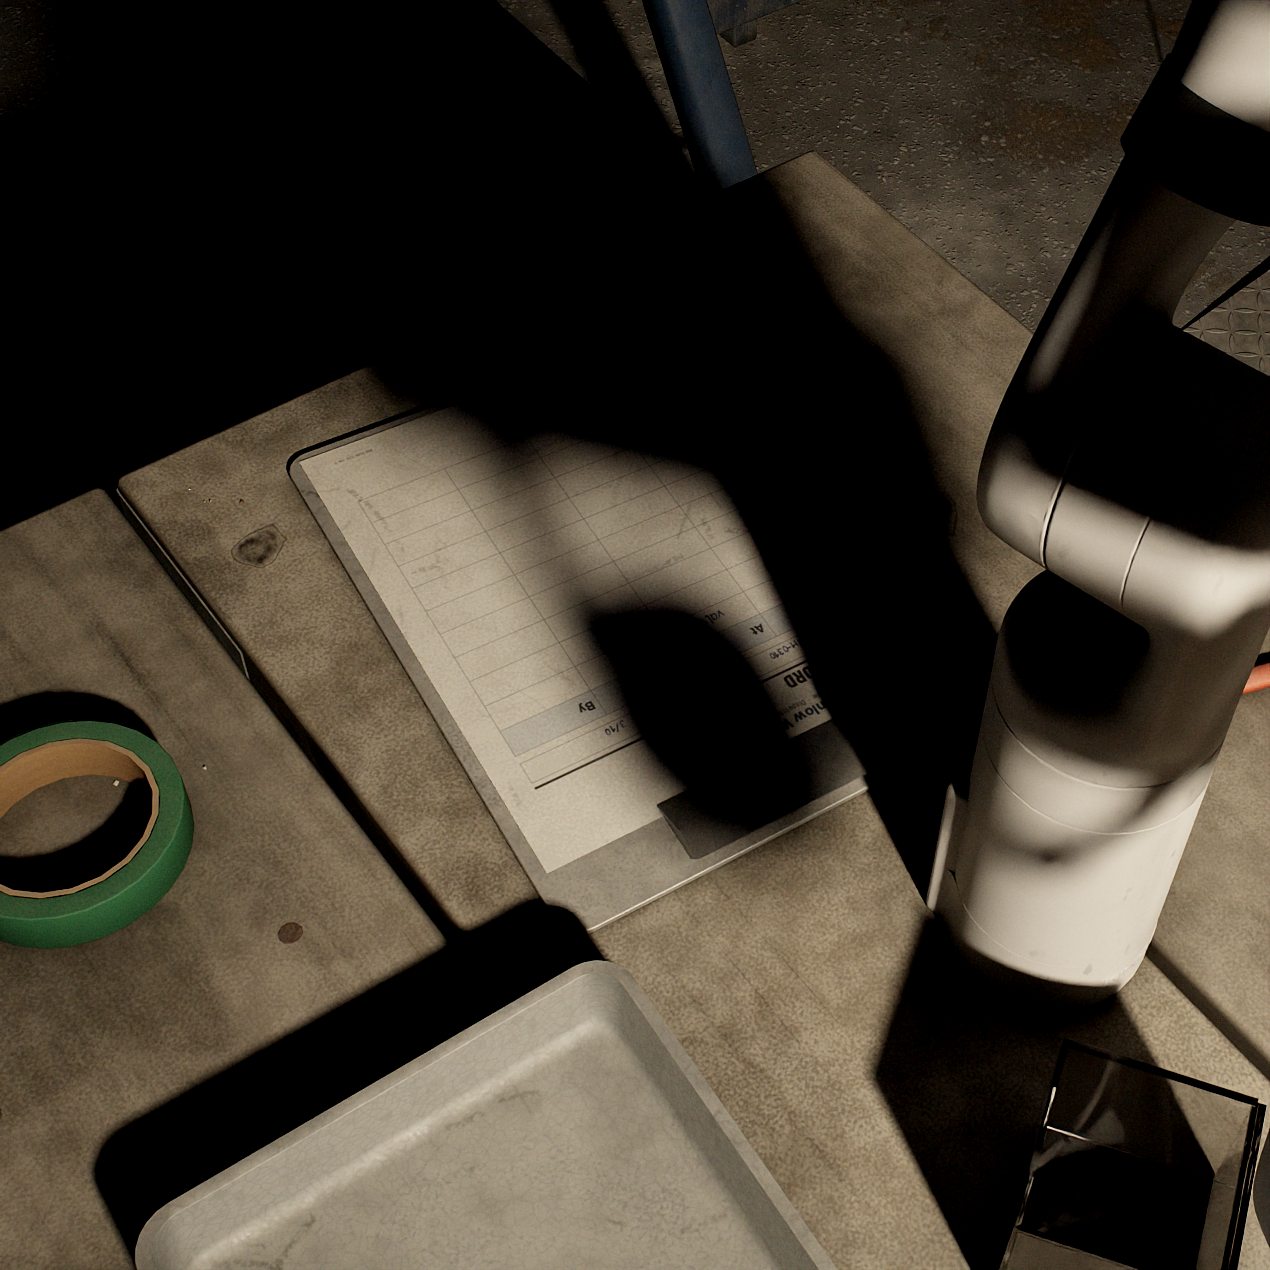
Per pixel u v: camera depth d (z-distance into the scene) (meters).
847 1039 0.792
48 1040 0.754
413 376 1.018
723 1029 0.789
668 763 0.867
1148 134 0.570
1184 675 0.617
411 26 2.354
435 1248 0.713
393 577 0.921
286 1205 0.714
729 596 0.935
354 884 0.814
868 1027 0.797
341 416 0.993
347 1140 0.717
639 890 0.823
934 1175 0.758
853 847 0.854
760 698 0.897
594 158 2.142
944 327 1.089
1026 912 0.758
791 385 1.044
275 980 0.781
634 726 0.878
